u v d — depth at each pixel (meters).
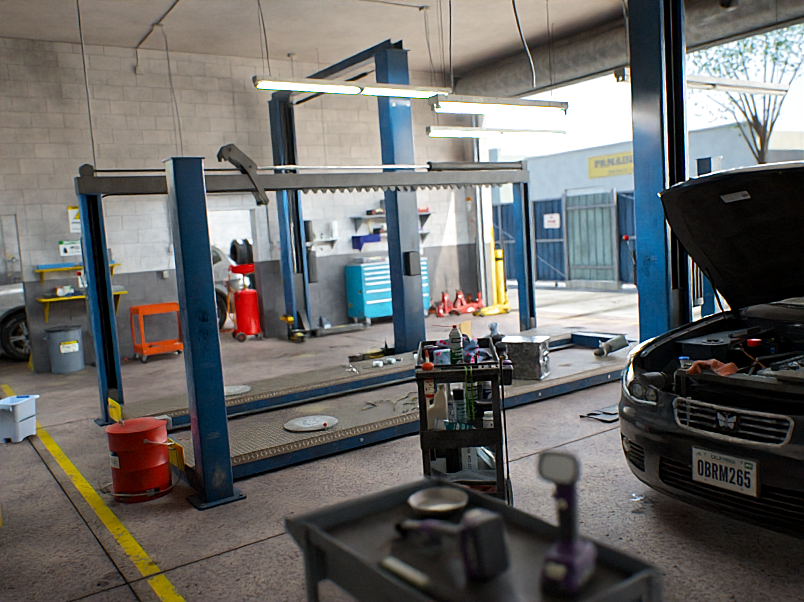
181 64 10.512
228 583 3.345
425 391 3.558
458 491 1.905
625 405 3.848
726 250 4.092
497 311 12.389
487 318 12.018
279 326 11.576
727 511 3.317
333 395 6.916
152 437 4.499
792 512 3.091
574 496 1.417
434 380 3.604
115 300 10.059
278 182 7.401
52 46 9.551
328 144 11.924
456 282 13.577
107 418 6.552
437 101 4.720
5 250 15.854
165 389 7.934
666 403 3.527
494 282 13.484
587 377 6.588
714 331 4.412
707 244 4.130
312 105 11.728
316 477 4.722
